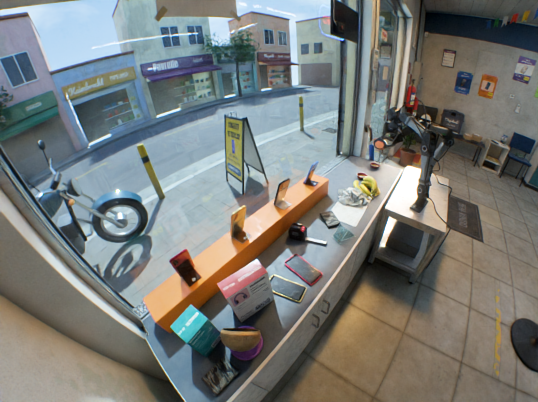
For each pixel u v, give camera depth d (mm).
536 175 2189
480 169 2894
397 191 1321
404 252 1385
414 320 1137
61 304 343
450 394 747
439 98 3058
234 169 2407
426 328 1080
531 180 2290
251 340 539
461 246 1573
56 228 439
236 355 584
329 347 1076
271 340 634
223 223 2002
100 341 460
